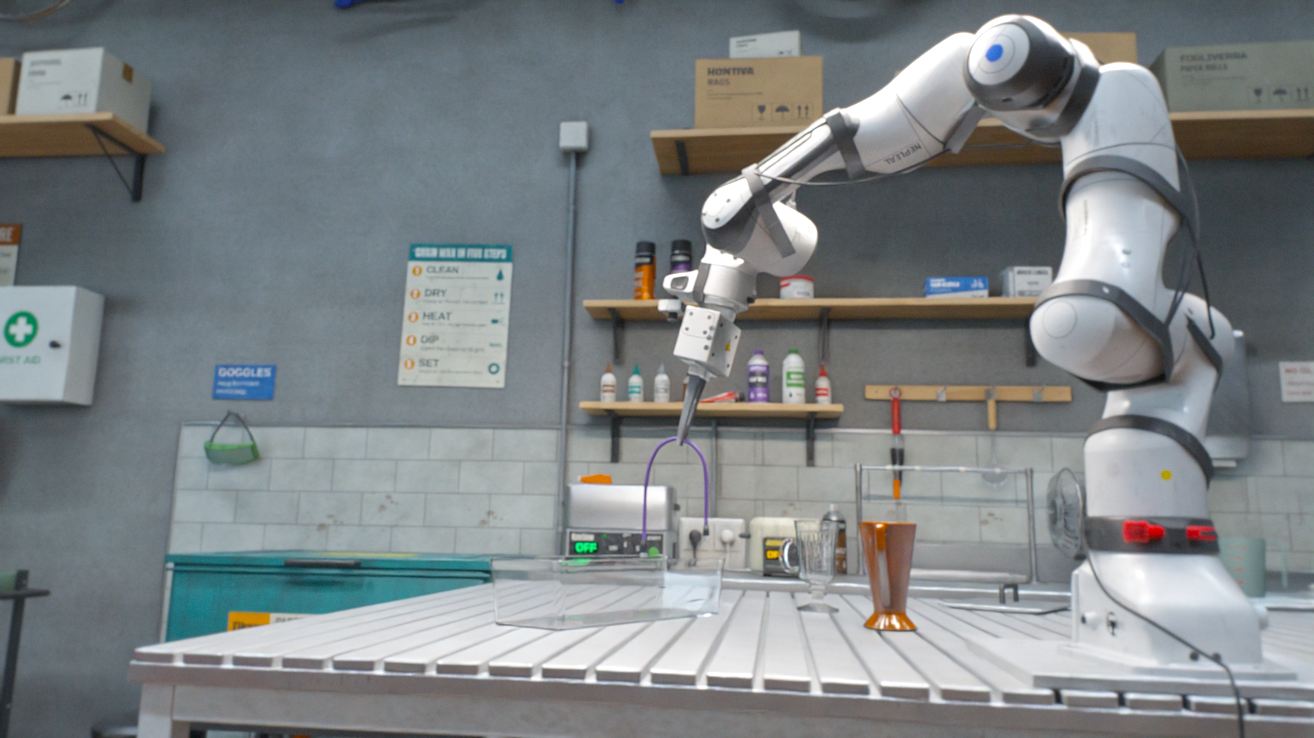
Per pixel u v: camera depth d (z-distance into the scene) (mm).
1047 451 2800
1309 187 2843
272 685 958
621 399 2984
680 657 1003
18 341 3119
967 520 2794
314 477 3058
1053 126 1103
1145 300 989
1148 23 2987
